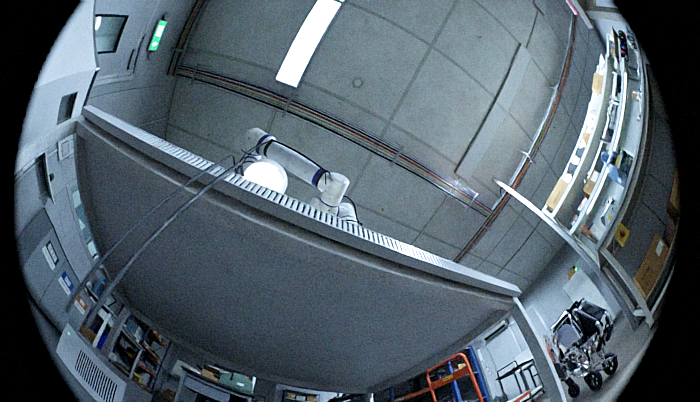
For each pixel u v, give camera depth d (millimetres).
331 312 586
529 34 1540
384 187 2754
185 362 3851
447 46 1868
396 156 2230
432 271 484
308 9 1667
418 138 2444
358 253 447
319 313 589
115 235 458
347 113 2302
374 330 651
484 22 1616
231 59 1888
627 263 452
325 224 410
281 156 1013
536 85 1945
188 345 832
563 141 2325
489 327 660
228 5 1494
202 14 1480
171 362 3535
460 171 2605
